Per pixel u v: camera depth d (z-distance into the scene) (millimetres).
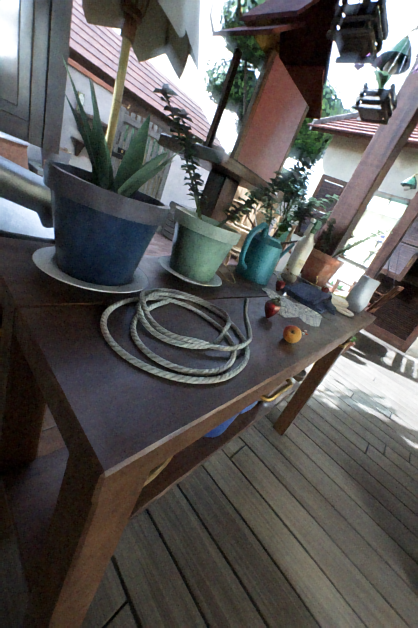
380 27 669
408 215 2525
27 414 516
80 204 303
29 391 490
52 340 258
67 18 636
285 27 705
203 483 998
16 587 625
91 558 320
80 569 313
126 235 338
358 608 854
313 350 507
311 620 780
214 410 262
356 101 940
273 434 1377
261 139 893
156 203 419
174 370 292
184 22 1016
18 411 497
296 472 1215
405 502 1324
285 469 1206
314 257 1128
